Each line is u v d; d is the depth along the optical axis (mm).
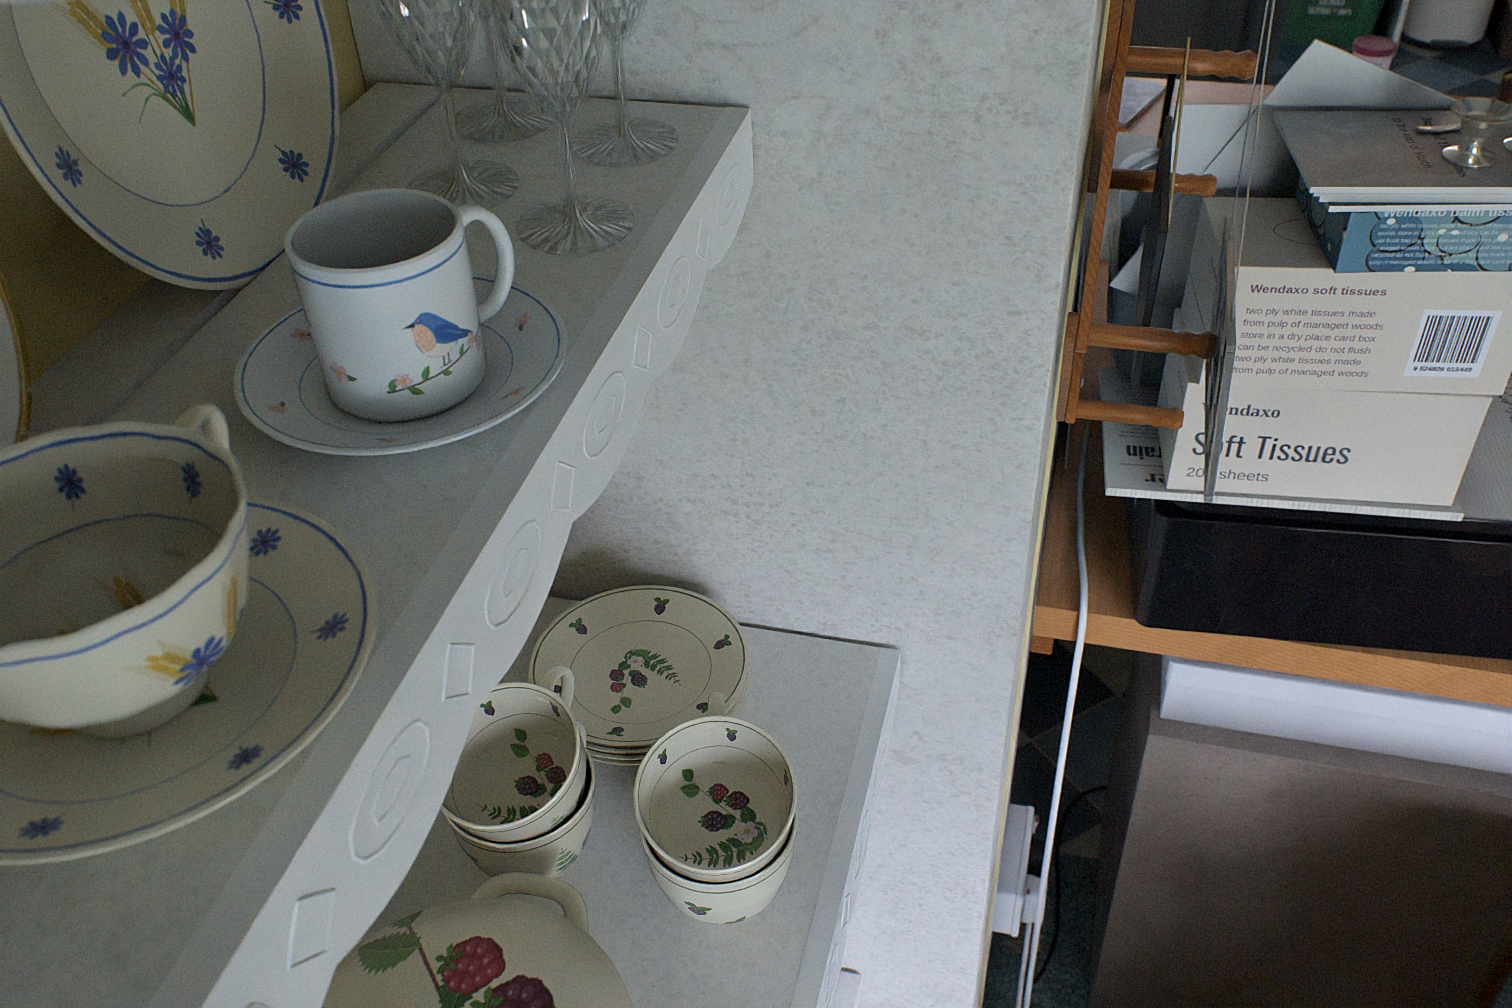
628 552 932
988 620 889
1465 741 1548
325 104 642
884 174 711
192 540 402
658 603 916
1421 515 1162
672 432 856
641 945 753
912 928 1123
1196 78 3426
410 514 458
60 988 326
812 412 819
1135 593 1304
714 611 904
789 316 780
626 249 593
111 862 354
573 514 515
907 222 725
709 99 709
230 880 347
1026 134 678
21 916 342
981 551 854
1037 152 683
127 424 390
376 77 750
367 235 501
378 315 459
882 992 1194
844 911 790
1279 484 1172
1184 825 1707
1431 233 1007
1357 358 1083
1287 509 1189
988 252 724
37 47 506
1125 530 1426
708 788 765
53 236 546
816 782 836
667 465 874
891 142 699
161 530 403
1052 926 2104
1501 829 1577
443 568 436
